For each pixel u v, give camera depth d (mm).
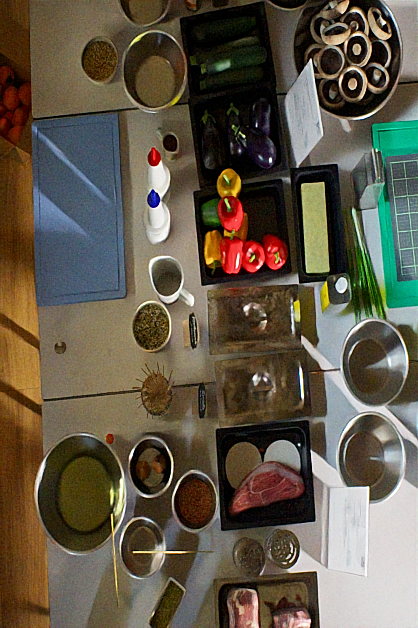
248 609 2738
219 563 2850
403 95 3093
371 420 2865
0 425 3650
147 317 2936
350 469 2896
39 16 3131
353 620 2825
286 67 3106
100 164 3028
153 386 2681
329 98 3016
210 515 2836
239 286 2987
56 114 3075
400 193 3015
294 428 2868
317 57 3005
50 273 2970
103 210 3004
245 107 3079
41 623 3532
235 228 2872
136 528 2862
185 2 3113
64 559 2849
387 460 2898
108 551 2854
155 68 3082
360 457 2902
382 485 2863
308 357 2952
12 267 3750
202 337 2960
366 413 2830
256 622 2743
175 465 2896
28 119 3623
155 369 2943
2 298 3730
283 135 3068
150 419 2919
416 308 2979
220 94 3020
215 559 2852
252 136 2920
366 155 2868
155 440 2853
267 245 2897
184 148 3059
